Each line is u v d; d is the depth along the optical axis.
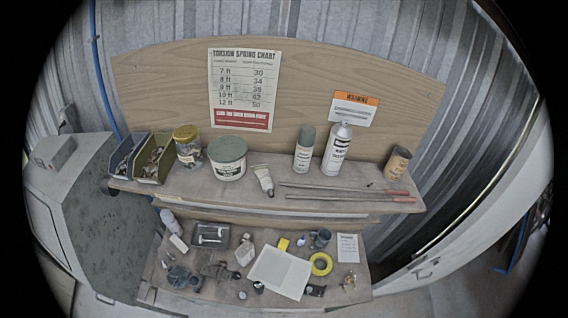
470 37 0.343
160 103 0.510
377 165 0.687
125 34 0.364
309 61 0.449
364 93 0.507
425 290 1.486
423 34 0.400
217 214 0.776
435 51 0.430
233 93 0.509
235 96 0.516
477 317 1.006
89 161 0.414
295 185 0.557
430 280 1.199
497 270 1.411
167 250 0.830
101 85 0.406
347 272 0.881
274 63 0.452
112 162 0.463
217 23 0.411
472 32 0.324
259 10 0.399
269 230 1.025
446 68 0.449
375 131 0.598
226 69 0.457
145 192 0.478
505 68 0.356
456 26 0.330
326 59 0.443
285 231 1.032
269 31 0.443
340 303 0.756
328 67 0.459
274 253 0.926
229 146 0.527
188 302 1.279
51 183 0.292
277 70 0.466
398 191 0.577
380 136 0.611
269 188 0.516
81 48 0.312
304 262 0.907
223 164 0.496
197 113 0.548
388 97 0.509
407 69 0.438
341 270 0.889
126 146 0.537
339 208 0.524
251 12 0.401
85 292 0.863
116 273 0.505
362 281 0.844
